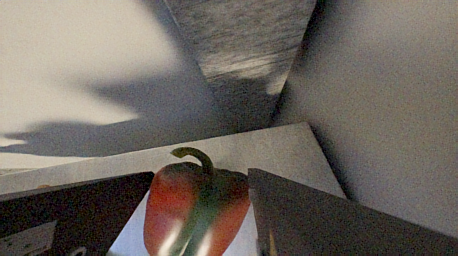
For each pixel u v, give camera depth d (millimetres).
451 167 62
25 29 89
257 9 87
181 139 406
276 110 295
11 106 160
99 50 109
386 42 72
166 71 140
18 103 156
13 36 92
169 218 77
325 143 153
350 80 99
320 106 142
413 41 62
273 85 175
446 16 52
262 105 229
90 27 93
